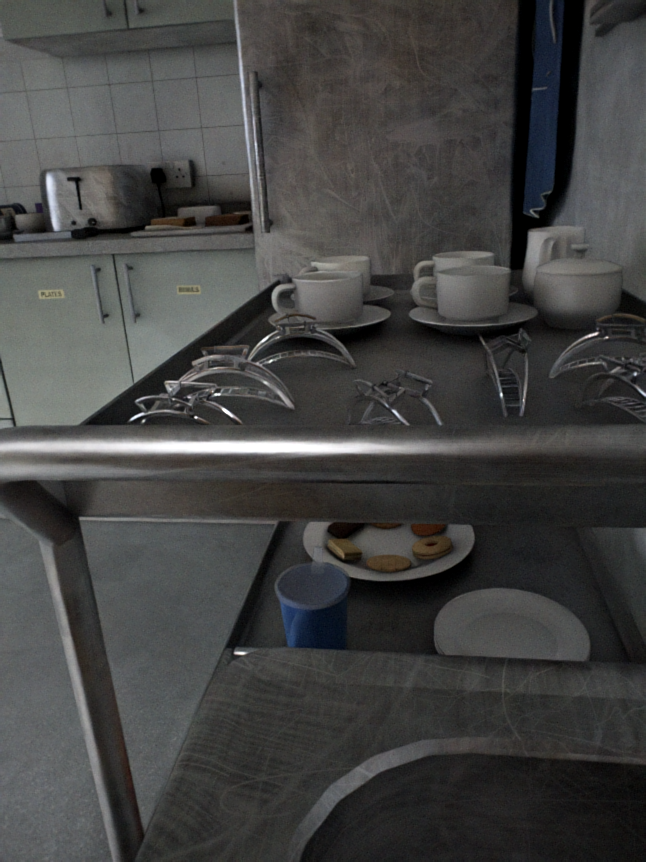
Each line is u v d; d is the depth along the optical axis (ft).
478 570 3.049
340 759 0.635
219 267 5.955
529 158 4.976
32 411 6.728
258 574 2.965
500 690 0.706
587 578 2.946
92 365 6.460
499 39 4.712
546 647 2.457
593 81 3.856
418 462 0.890
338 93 4.972
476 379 1.942
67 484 1.300
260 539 6.771
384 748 0.644
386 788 0.640
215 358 1.672
